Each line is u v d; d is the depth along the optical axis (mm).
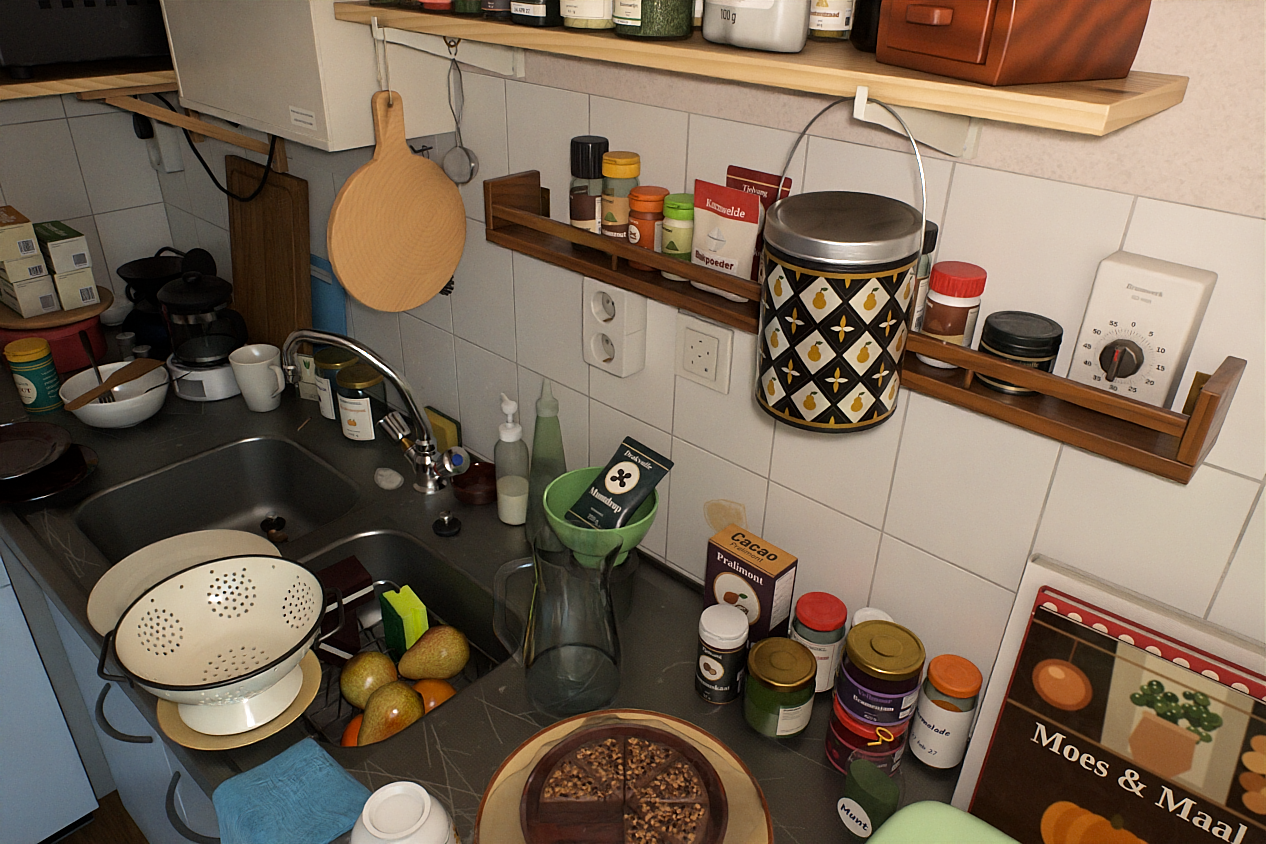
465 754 972
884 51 654
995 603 916
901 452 930
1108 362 705
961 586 937
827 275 621
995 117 570
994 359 740
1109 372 697
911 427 911
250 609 1063
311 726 1200
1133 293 687
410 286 1094
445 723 1008
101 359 1797
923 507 935
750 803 858
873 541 995
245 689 910
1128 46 605
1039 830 835
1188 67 652
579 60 1044
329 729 1197
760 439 1055
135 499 1435
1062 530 840
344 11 997
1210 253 681
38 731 1596
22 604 1519
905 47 629
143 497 1444
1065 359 783
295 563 1052
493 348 1356
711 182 974
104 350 1811
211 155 1776
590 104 1053
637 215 977
